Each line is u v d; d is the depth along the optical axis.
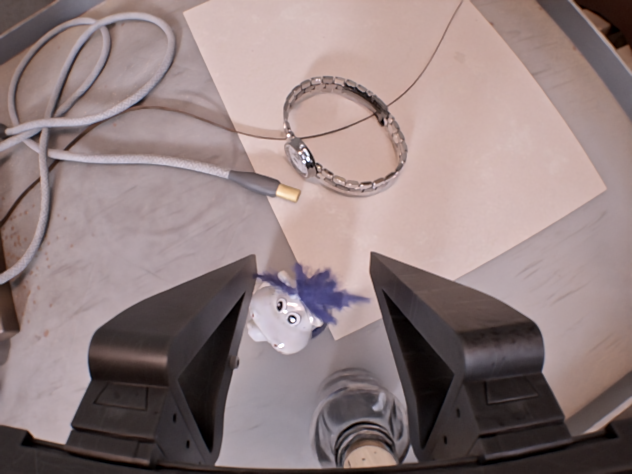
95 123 0.240
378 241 0.210
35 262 0.223
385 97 0.232
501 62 0.234
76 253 0.222
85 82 0.248
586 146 0.218
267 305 0.148
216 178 0.227
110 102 0.248
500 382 0.069
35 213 0.232
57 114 0.244
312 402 0.194
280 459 0.187
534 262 0.203
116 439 0.060
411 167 0.220
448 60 0.236
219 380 0.105
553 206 0.208
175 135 0.237
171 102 0.243
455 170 0.217
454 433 0.072
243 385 0.198
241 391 0.197
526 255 0.204
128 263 0.218
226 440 0.191
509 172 0.215
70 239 0.225
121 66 0.256
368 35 0.245
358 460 0.095
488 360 0.069
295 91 0.217
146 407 0.067
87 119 0.231
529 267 0.202
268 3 0.258
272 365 0.200
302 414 0.192
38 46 0.267
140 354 0.070
